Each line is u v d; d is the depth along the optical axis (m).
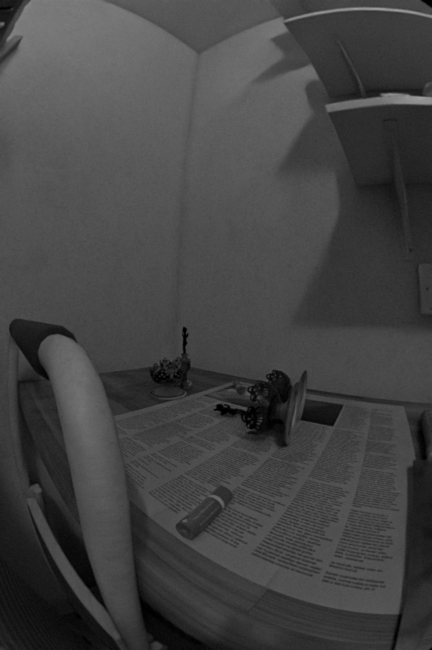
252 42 0.472
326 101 0.374
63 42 0.230
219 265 0.605
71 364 0.084
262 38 0.441
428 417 0.198
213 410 0.345
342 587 0.057
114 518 0.064
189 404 0.367
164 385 0.400
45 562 0.323
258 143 0.514
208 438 0.255
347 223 0.397
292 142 0.453
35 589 0.251
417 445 0.182
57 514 0.399
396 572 0.051
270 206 0.506
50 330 0.111
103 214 0.505
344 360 0.412
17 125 0.276
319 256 0.441
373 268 0.371
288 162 0.467
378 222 0.355
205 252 0.635
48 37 0.179
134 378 0.508
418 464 0.136
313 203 0.440
